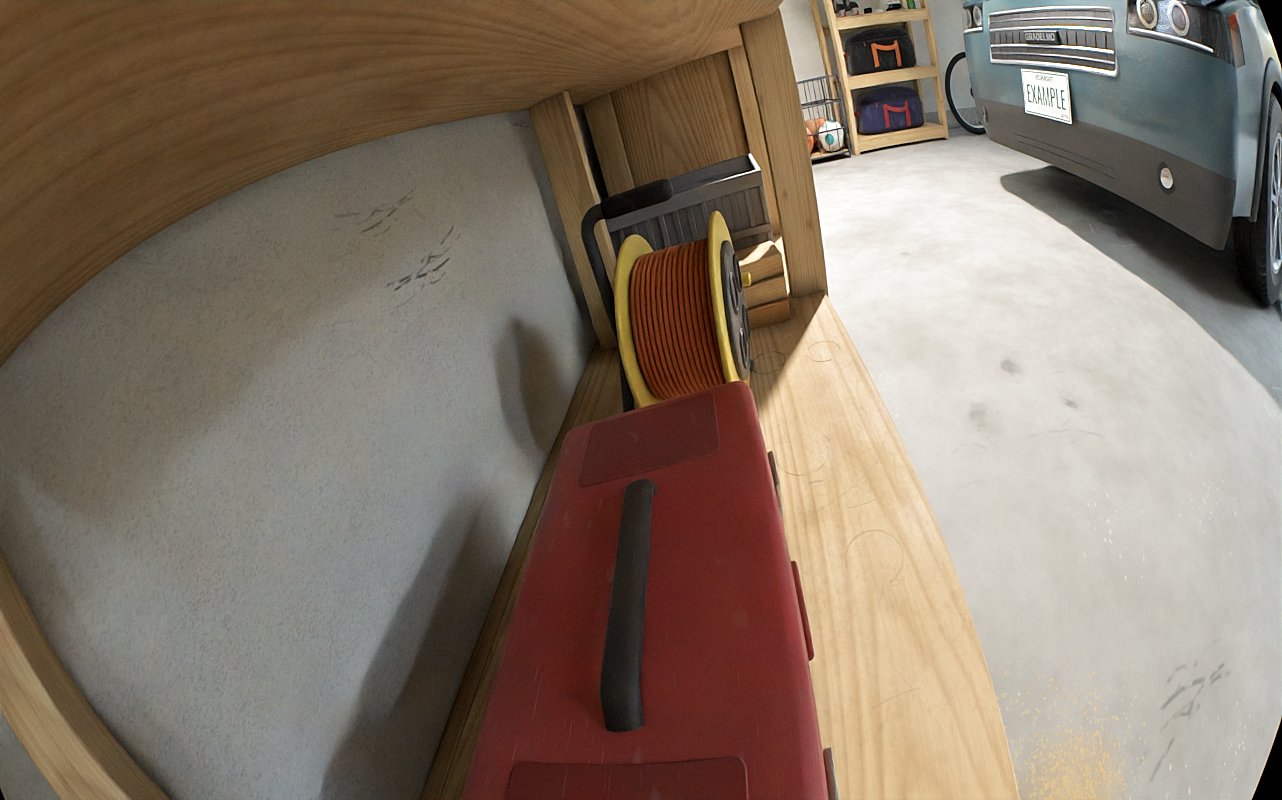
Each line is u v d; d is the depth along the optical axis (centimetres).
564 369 92.5
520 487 68.9
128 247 14.3
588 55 57.4
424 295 53.0
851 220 183.1
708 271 53.3
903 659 31.2
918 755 24.5
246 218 27.9
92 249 10.0
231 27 9.4
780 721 17.5
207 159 16.4
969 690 25.8
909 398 85.5
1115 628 29.3
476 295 64.8
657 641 23.5
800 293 92.1
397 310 47.8
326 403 36.2
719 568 25.9
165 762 12.1
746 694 19.2
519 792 18.2
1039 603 41.0
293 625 27.9
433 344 53.6
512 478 67.1
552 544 32.9
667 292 55.3
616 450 39.1
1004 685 36.9
